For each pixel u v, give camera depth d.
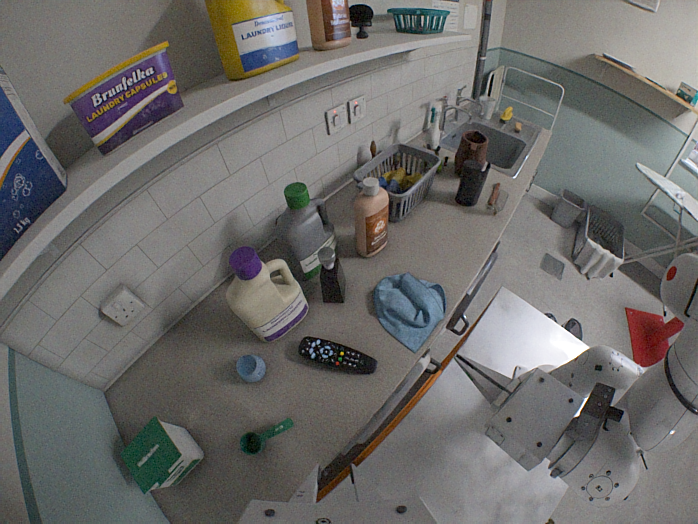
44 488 0.172
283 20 0.376
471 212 0.913
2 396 0.210
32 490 0.148
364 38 0.602
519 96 1.744
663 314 1.311
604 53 0.967
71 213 0.236
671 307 0.170
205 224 0.668
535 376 0.278
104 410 0.526
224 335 0.699
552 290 1.633
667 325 1.047
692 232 1.078
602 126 1.366
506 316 0.624
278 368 0.636
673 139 0.926
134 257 0.540
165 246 0.600
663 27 0.548
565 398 0.238
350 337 0.675
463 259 0.792
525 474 0.389
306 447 0.515
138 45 0.316
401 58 0.889
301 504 0.118
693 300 0.132
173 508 0.401
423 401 0.526
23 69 0.167
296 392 0.597
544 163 1.966
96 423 0.452
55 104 0.252
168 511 0.394
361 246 0.786
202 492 0.439
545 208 2.137
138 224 0.513
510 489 0.376
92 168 0.281
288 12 0.374
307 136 0.779
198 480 0.457
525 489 0.367
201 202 0.625
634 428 0.138
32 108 0.217
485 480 0.401
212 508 0.416
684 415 0.093
